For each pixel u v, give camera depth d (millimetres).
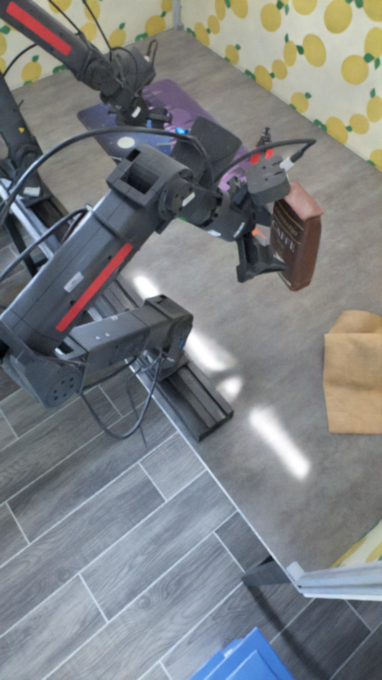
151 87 1302
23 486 1571
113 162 1147
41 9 760
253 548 1472
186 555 1463
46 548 1474
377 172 1125
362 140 1123
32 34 763
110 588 1417
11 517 1521
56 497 1552
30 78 1308
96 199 1082
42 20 754
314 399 829
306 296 942
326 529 720
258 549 1470
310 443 788
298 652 1334
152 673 1310
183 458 1617
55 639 1351
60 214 1013
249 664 993
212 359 870
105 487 1569
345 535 715
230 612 1384
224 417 777
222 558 1457
